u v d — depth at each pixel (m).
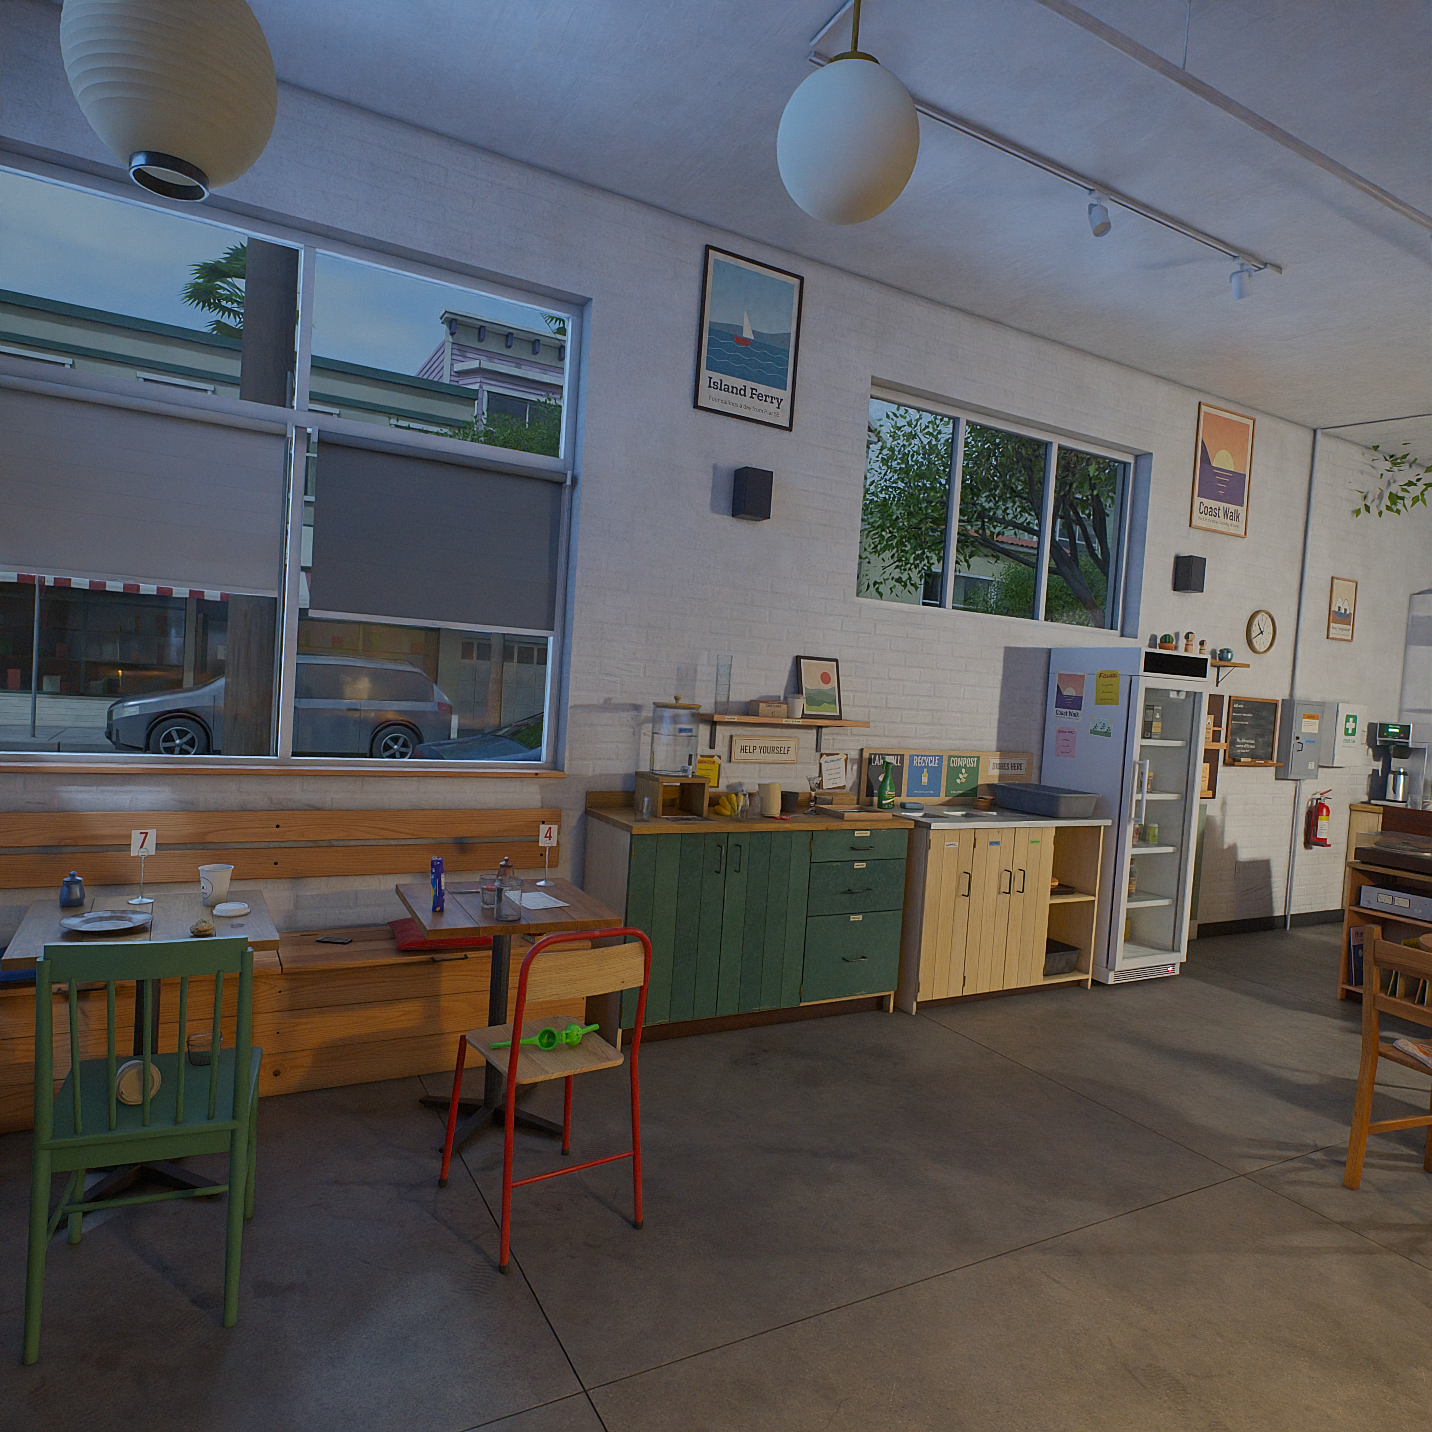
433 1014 3.443
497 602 3.966
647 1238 2.522
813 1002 4.224
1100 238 4.124
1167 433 5.853
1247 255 4.187
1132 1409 2.020
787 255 4.448
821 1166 2.966
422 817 3.772
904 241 4.271
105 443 3.269
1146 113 3.245
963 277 4.594
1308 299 4.585
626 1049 3.798
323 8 2.993
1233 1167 3.139
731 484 4.384
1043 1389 2.062
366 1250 2.391
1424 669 7.272
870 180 1.600
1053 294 4.717
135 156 1.670
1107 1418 1.989
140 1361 1.970
